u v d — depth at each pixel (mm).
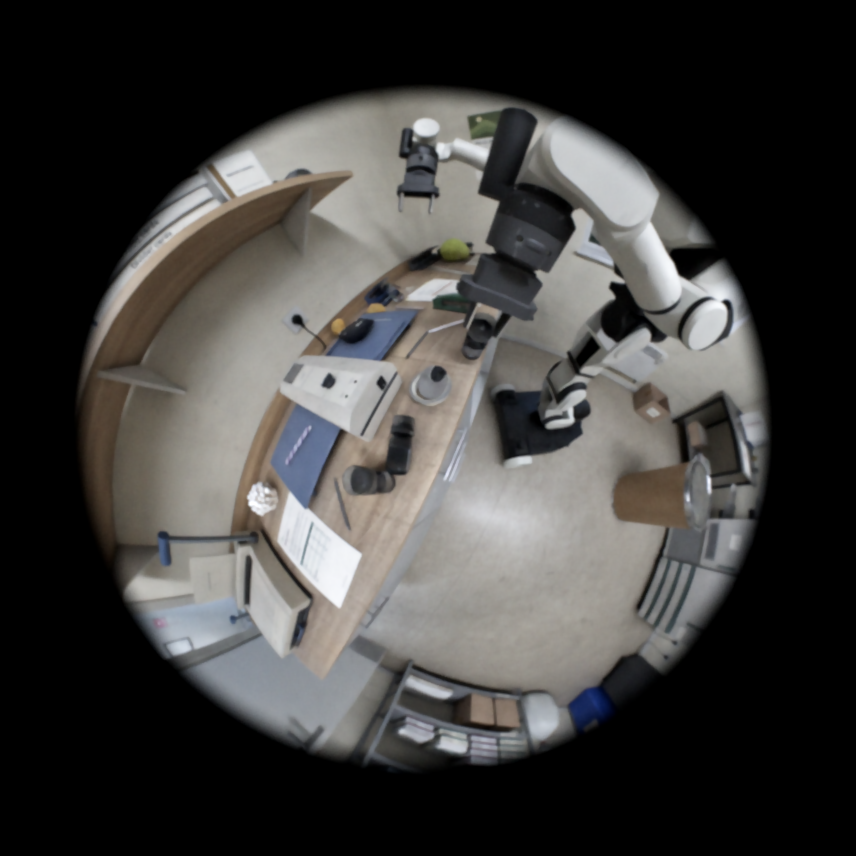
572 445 942
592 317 275
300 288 356
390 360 421
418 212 499
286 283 302
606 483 747
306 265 318
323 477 346
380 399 315
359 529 284
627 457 726
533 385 1185
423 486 288
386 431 346
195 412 191
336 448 364
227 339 225
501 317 205
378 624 745
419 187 131
